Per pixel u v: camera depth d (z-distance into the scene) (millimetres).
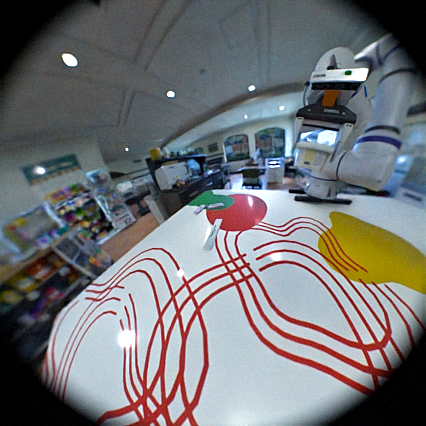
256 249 250
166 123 2459
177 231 419
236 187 3026
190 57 544
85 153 1044
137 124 1830
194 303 145
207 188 1205
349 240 128
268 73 821
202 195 845
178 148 6517
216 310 128
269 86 1190
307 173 1614
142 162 4955
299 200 407
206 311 128
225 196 705
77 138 785
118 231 1727
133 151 3610
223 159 5747
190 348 65
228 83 1203
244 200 575
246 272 195
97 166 1374
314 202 358
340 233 163
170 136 3731
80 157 965
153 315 115
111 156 2802
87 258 475
